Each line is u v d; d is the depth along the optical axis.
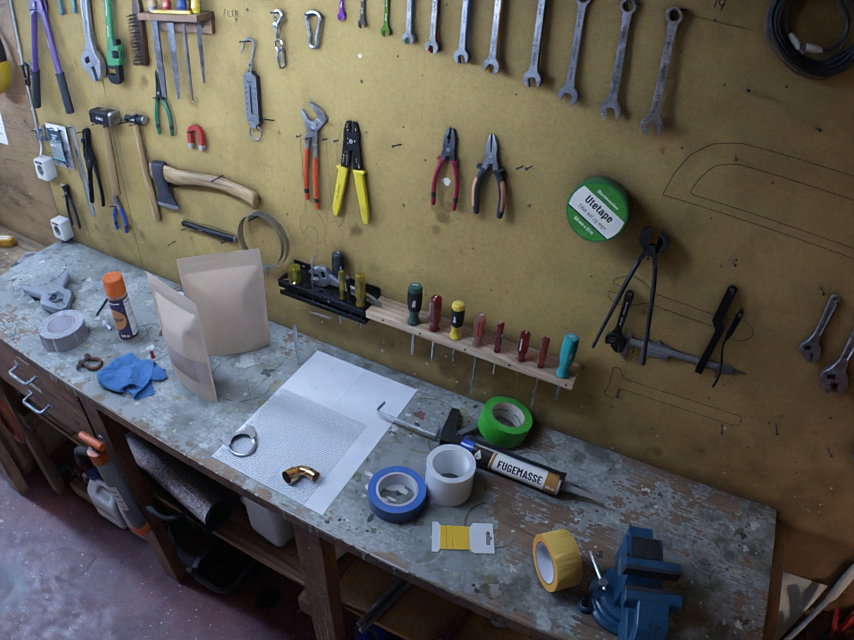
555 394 1.328
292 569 1.542
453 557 1.111
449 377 1.460
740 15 0.762
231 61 1.257
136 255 1.849
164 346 1.572
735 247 0.958
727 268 0.984
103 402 1.394
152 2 1.222
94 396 1.408
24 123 1.795
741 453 1.164
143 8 1.290
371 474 1.267
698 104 0.867
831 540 1.152
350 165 1.261
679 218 0.983
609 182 0.977
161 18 1.211
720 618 0.987
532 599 1.040
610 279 1.112
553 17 0.904
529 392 1.362
